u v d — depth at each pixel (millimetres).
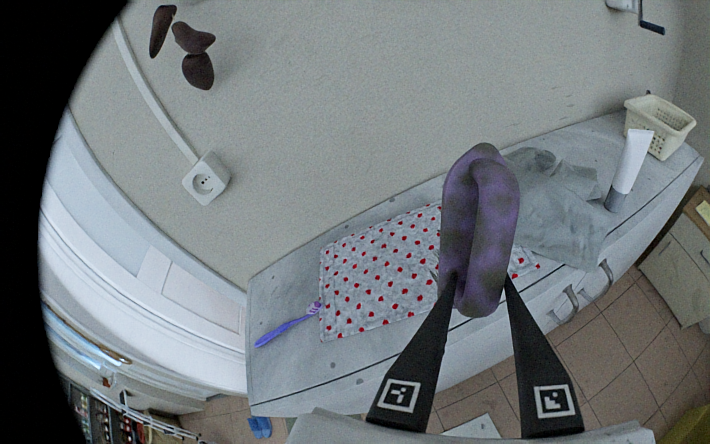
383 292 340
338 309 341
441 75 320
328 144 339
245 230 373
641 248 602
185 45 75
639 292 954
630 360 794
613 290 1015
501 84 364
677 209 829
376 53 257
